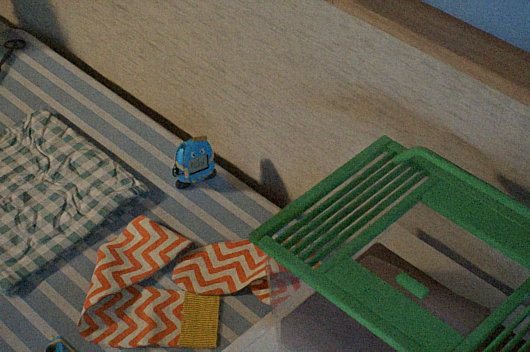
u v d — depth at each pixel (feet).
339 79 2.813
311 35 2.801
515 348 2.372
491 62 1.986
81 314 2.895
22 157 3.459
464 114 2.497
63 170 3.401
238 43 3.109
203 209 3.288
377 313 2.029
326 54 2.796
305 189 3.279
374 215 2.264
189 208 3.292
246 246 3.143
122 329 2.899
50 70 3.896
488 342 2.387
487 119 2.444
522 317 2.017
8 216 3.238
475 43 2.037
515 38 2.008
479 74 1.990
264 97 3.164
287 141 3.203
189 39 3.323
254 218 3.252
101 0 3.652
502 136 2.436
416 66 2.536
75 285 3.043
